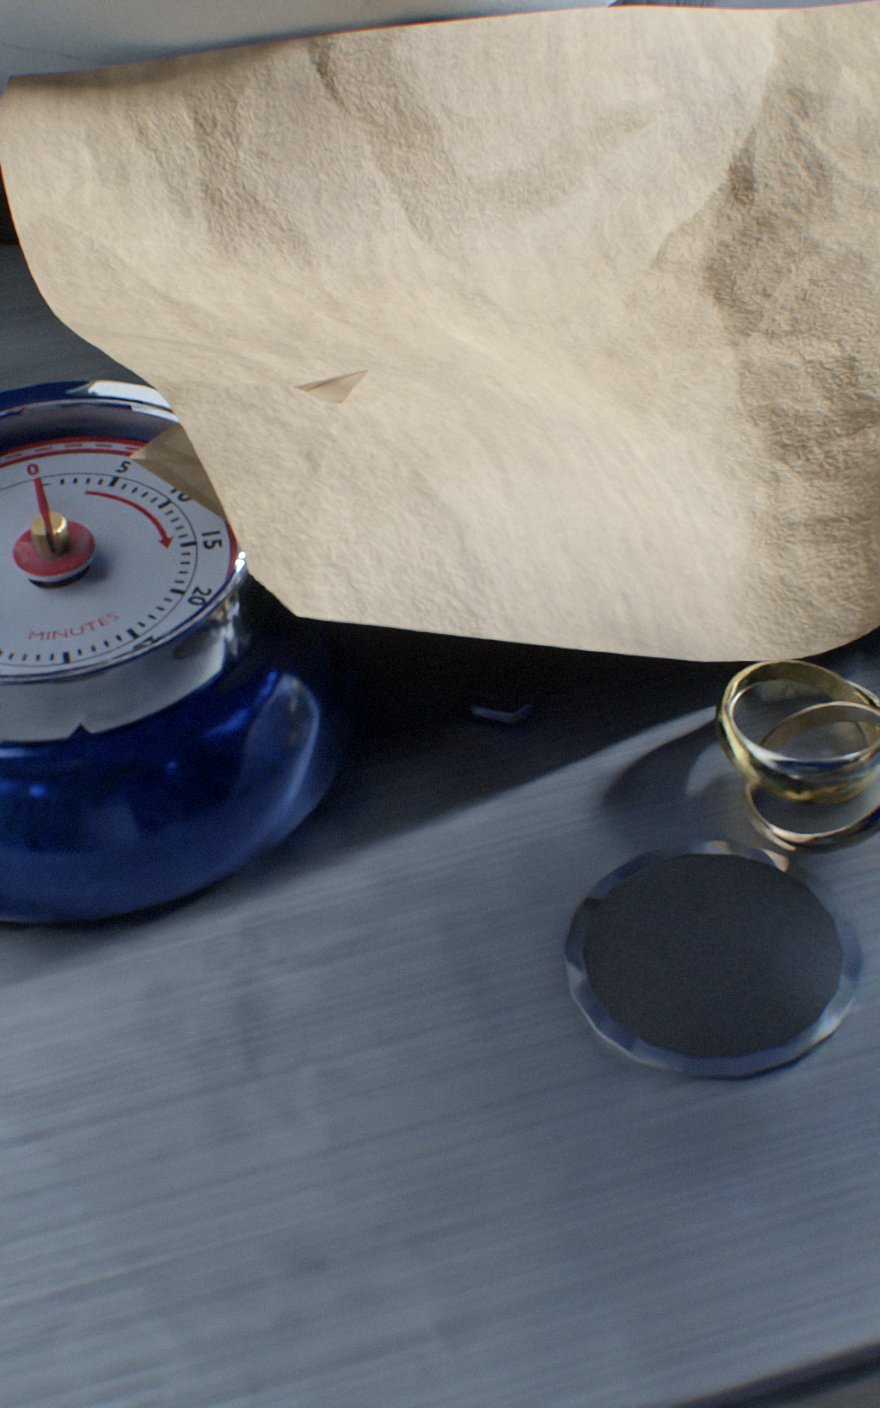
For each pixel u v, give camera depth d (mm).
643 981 264
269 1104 258
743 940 267
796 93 373
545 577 283
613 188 363
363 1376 235
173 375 293
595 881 277
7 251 372
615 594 288
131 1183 252
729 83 372
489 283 350
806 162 368
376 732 295
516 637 275
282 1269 244
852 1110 253
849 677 297
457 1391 233
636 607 289
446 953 271
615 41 363
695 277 354
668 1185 248
